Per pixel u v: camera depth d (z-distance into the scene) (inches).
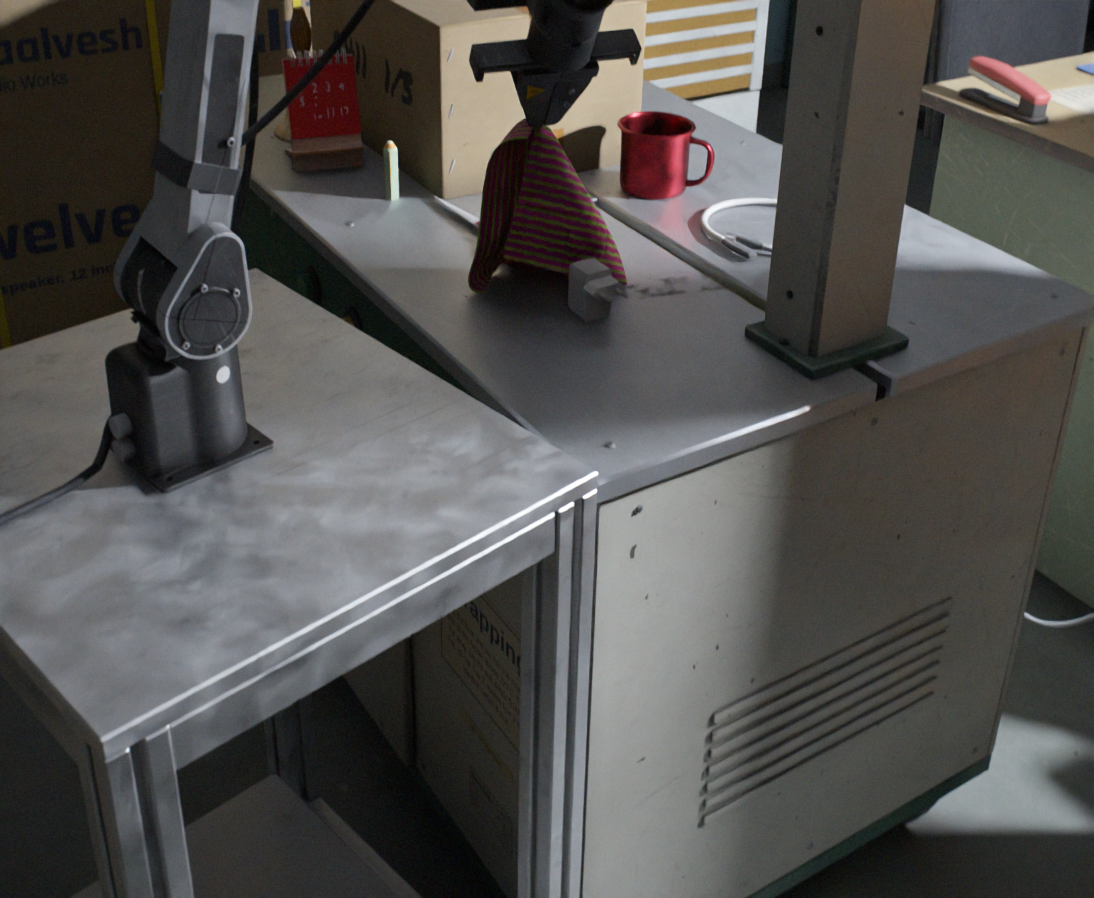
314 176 60.76
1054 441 55.29
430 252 54.06
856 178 44.19
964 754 61.92
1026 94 71.88
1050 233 72.84
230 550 34.47
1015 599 58.79
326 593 33.14
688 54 103.00
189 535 34.95
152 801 30.30
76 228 76.48
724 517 44.75
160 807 30.46
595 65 45.95
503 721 51.12
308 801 58.93
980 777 69.68
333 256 54.01
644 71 101.60
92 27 72.62
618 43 46.14
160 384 35.93
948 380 49.11
